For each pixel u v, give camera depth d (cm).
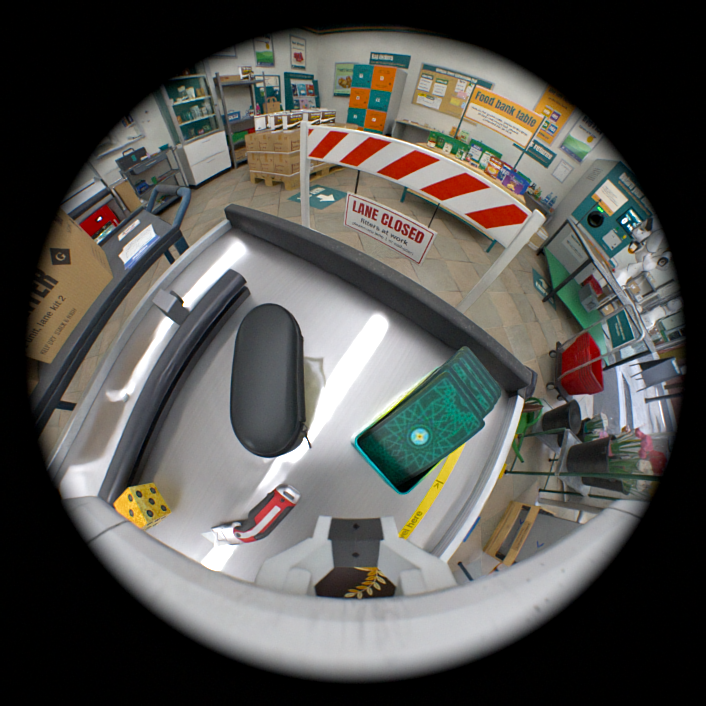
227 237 32.3
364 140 46.8
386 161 51.7
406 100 165.0
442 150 117.3
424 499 20.7
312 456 21.6
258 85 118.1
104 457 13.7
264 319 20.1
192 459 18.6
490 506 91.2
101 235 77.0
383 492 20.8
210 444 20.0
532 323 151.7
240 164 223.6
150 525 11.0
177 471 17.3
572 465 55.7
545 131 98.7
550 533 48.3
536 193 181.2
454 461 22.9
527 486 96.5
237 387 17.2
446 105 145.8
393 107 175.7
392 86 132.2
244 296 27.0
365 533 5.4
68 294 13.5
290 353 19.6
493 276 64.9
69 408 27.2
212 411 21.5
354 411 24.1
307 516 18.7
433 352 28.1
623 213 76.3
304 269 30.6
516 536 66.8
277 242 30.8
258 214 28.4
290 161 143.6
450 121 169.9
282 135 113.0
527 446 108.5
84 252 13.7
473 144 172.7
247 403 16.9
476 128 158.2
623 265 136.9
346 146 51.7
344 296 29.5
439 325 26.4
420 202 196.3
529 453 106.5
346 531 5.5
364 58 111.7
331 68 136.7
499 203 42.0
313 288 29.5
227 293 23.3
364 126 220.6
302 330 26.9
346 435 22.9
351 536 5.2
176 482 16.7
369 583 10.3
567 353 117.8
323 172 192.8
